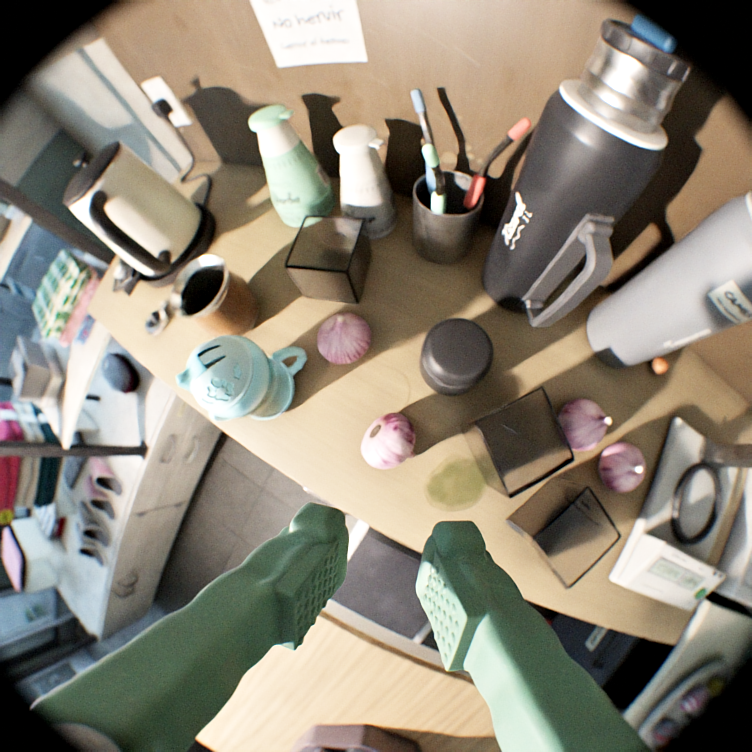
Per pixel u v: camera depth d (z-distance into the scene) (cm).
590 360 30.7
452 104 20.4
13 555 58.6
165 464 94.3
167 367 38.3
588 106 9.1
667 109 6.4
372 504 31.4
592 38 7.8
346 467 32.5
